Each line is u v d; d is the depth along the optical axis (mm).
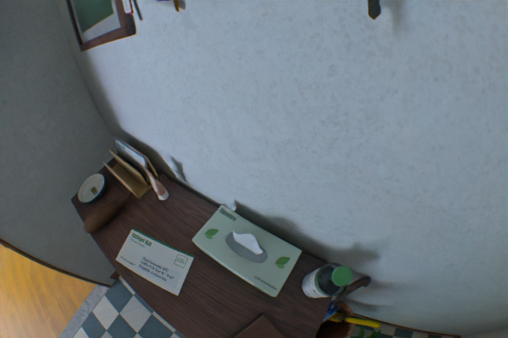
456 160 110
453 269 181
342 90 148
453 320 295
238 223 397
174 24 181
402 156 151
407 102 117
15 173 337
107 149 749
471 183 106
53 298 744
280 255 346
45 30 267
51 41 312
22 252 362
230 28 158
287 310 322
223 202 493
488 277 119
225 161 341
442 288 231
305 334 280
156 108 345
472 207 115
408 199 176
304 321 301
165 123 366
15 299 534
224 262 338
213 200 525
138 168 534
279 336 269
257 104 214
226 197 457
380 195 200
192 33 182
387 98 127
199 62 210
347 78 138
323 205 278
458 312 244
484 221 106
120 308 862
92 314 774
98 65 360
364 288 443
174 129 363
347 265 384
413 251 224
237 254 350
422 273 244
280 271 324
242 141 276
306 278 333
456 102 85
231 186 399
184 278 370
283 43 146
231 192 421
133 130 514
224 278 376
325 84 154
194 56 206
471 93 70
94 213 418
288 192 304
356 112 155
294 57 151
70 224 632
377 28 94
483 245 116
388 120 139
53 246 540
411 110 119
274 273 322
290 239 437
